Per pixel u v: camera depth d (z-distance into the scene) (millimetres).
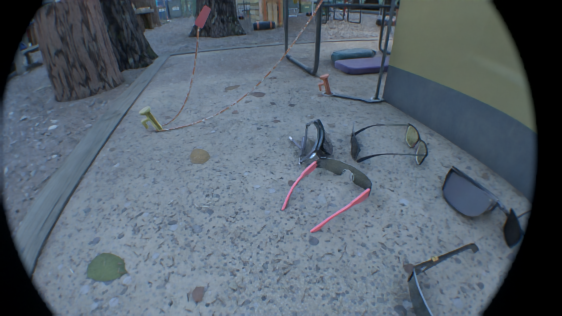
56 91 990
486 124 464
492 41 419
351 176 448
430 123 618
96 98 1004
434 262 271
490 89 446
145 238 358
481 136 478
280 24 3382
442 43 544
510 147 412
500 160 436
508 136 415
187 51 1855
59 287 280
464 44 489
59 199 431
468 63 489
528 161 370
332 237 351
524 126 375
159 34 3688
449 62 537
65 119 815
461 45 497
